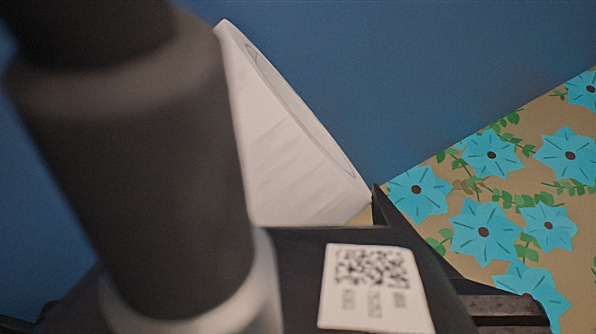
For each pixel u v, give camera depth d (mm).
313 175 156
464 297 117
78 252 327
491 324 116
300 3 244
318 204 164
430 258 51
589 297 535
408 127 486
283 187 156
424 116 485
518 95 616
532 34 463
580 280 545
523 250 564
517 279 546
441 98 470
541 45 504
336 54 301
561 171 620
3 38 172
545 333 115
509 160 628
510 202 596
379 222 174
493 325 117
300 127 150
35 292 340
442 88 449
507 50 461
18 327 350
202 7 211
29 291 334
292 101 237
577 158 630
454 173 618
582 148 638
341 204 170
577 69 674
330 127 384
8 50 177
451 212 589
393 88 389
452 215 587
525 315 113
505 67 499
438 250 563
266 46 257
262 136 151
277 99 149
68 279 351
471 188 606
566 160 629
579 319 523
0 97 192
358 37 299
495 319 114
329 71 313
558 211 590
